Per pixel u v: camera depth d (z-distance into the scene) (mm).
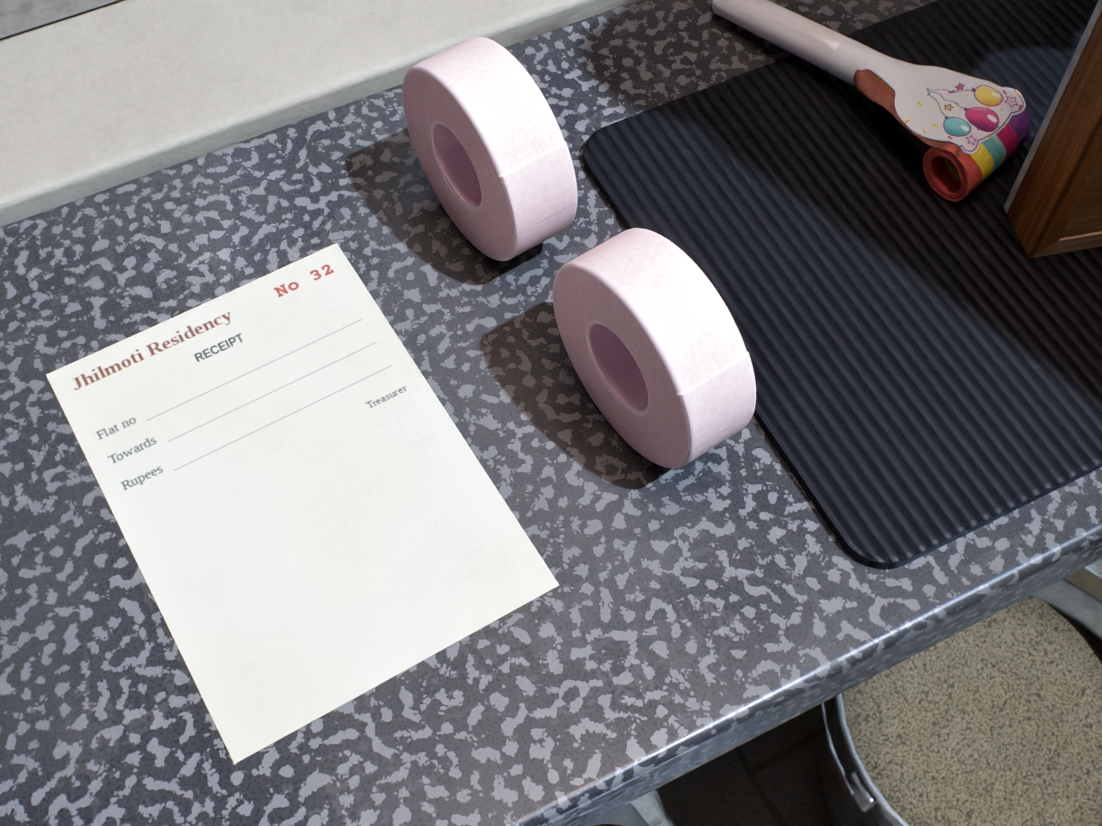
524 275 466
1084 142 418
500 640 397
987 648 1208
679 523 418
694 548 413
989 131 468
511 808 372
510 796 374
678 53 521
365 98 508
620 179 483
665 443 402
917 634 404
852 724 1174
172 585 405
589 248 472
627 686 391
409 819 371
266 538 413
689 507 420
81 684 389
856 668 402
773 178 484
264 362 446
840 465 424
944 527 413
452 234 475
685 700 389
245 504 419
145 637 397
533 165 419
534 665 394
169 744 381
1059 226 452
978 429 431
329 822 370
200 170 489
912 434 430
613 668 393
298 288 461
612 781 377
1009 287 460
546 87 511
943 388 439
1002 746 1168
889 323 452
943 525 413
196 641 396
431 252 471
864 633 399
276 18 518
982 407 435
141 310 457
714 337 378
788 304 455
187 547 412
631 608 403
